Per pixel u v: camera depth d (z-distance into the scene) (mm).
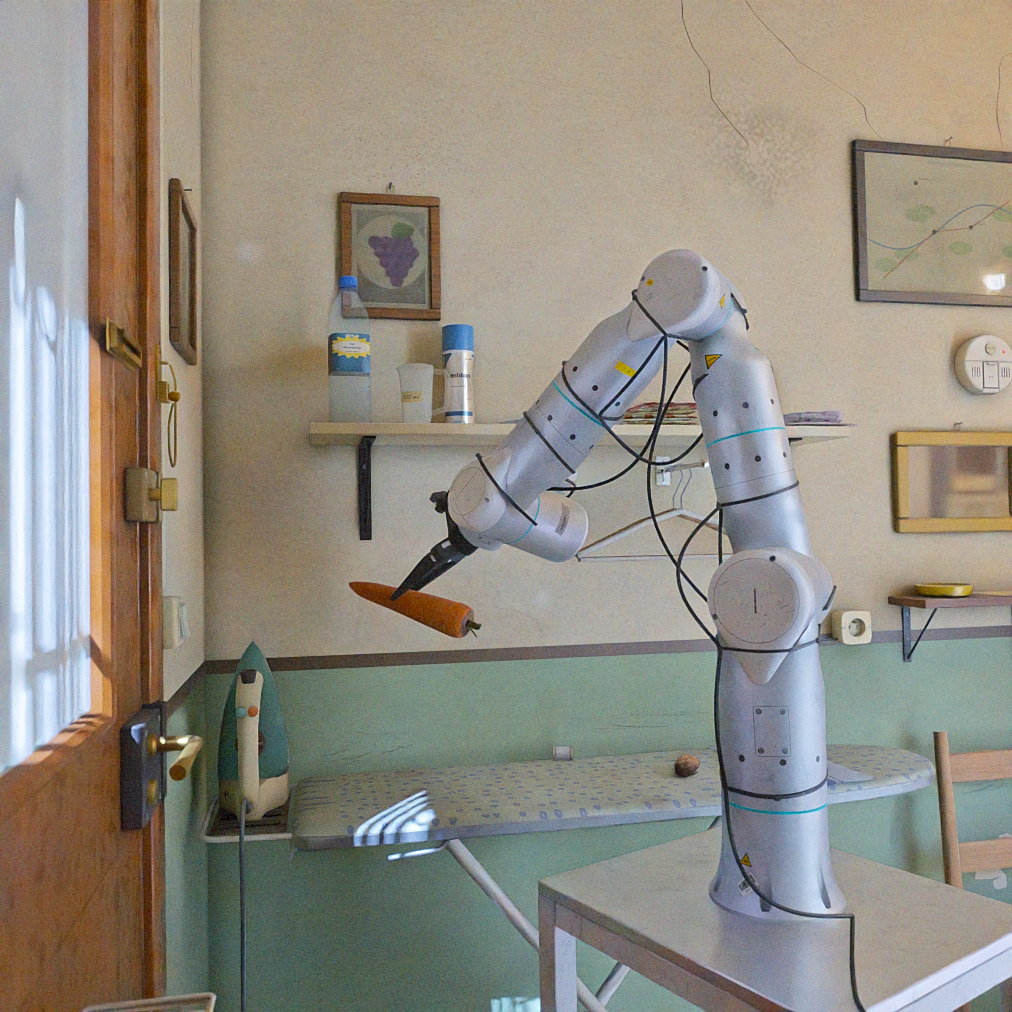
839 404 1920
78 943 782
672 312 1111
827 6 1943
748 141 1896
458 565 1747
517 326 1784
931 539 1955
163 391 1105
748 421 1134
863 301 1934
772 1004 853
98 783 862
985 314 1999
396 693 1715
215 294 1671
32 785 675
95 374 933
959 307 1986
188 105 1514
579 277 1813
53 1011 707
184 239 1402
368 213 1724
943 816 1844
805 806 1038
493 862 1743
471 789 1516
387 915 1699
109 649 934
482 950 1733
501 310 1779
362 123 1734
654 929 1009
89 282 933
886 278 1945
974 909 1044
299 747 1676
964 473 1967
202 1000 791
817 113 1930
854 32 1954
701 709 1837
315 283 1708
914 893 1093
